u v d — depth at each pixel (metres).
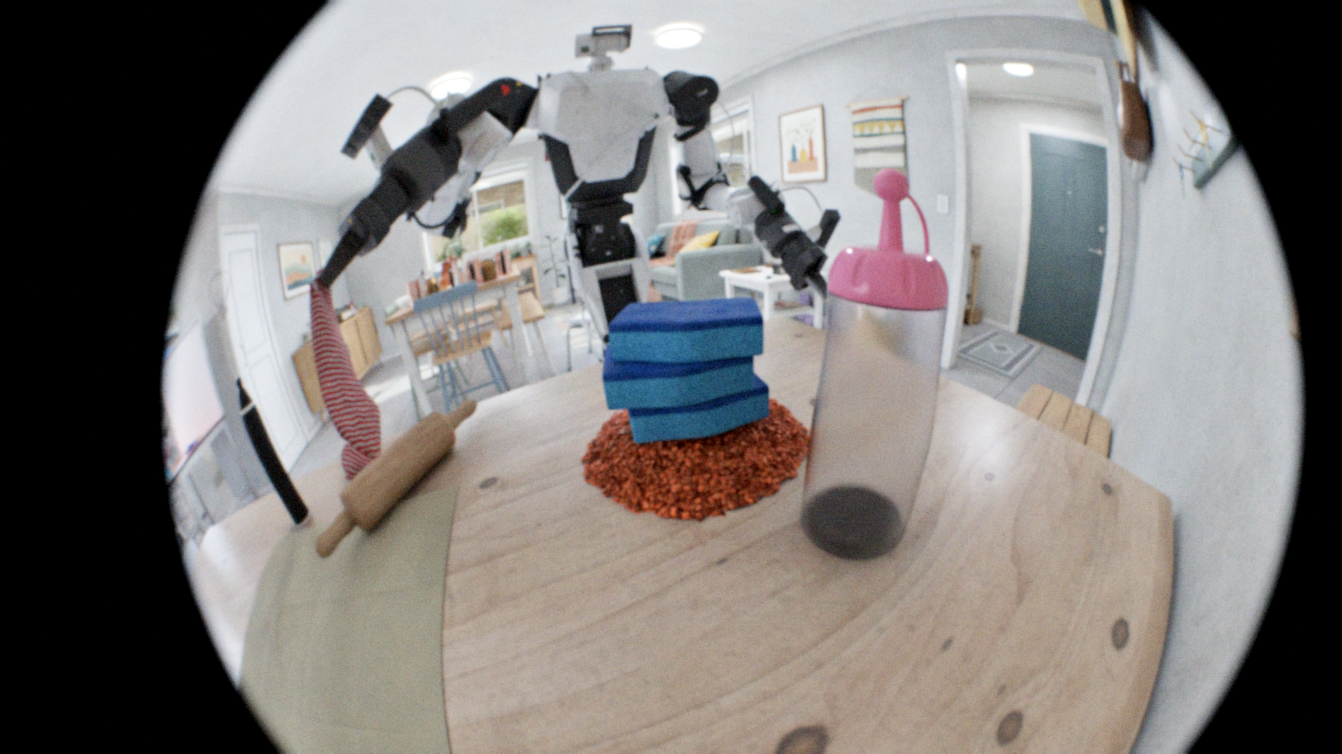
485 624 0.142
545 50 1.444
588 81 0.469
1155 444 0.271
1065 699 0.076
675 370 0.224
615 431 0.288
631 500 0.234
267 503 0.164
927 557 0.177
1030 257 2.430
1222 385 0.093
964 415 0.303
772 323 0.558
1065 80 1.039
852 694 0.117
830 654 0.137
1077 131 1.409
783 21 1.489
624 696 0.120
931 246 1.946
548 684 0.120
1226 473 0.067
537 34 1.194
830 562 0.184
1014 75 1.392
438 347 1.832
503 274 1.831
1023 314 2.701
